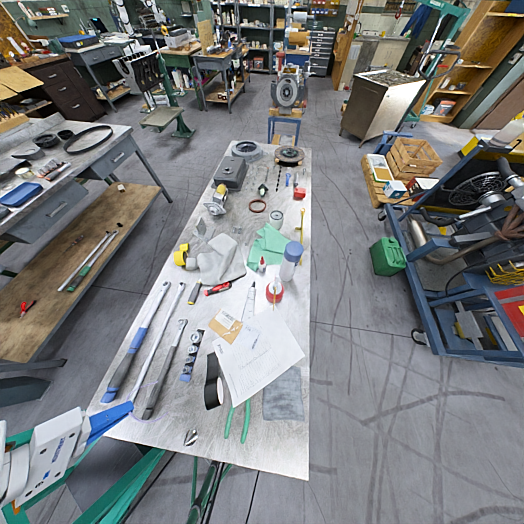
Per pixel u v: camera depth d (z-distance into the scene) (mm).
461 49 2852
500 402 1171
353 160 2812
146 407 502
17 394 1013
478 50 3029
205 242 830
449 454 1032
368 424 1096
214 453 455
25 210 925
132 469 682
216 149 2906
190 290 697
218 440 469
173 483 949
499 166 1145
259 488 946
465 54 3087
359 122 2828
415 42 4825
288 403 510
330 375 1232
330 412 1124
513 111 3298
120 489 603
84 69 3517
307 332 621
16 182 1027
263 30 5047
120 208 1743
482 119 3426
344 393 1178
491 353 918
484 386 1217
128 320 1402
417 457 1023
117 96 3613
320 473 981
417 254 1426
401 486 961
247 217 926
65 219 1980
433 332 1209
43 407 1106
